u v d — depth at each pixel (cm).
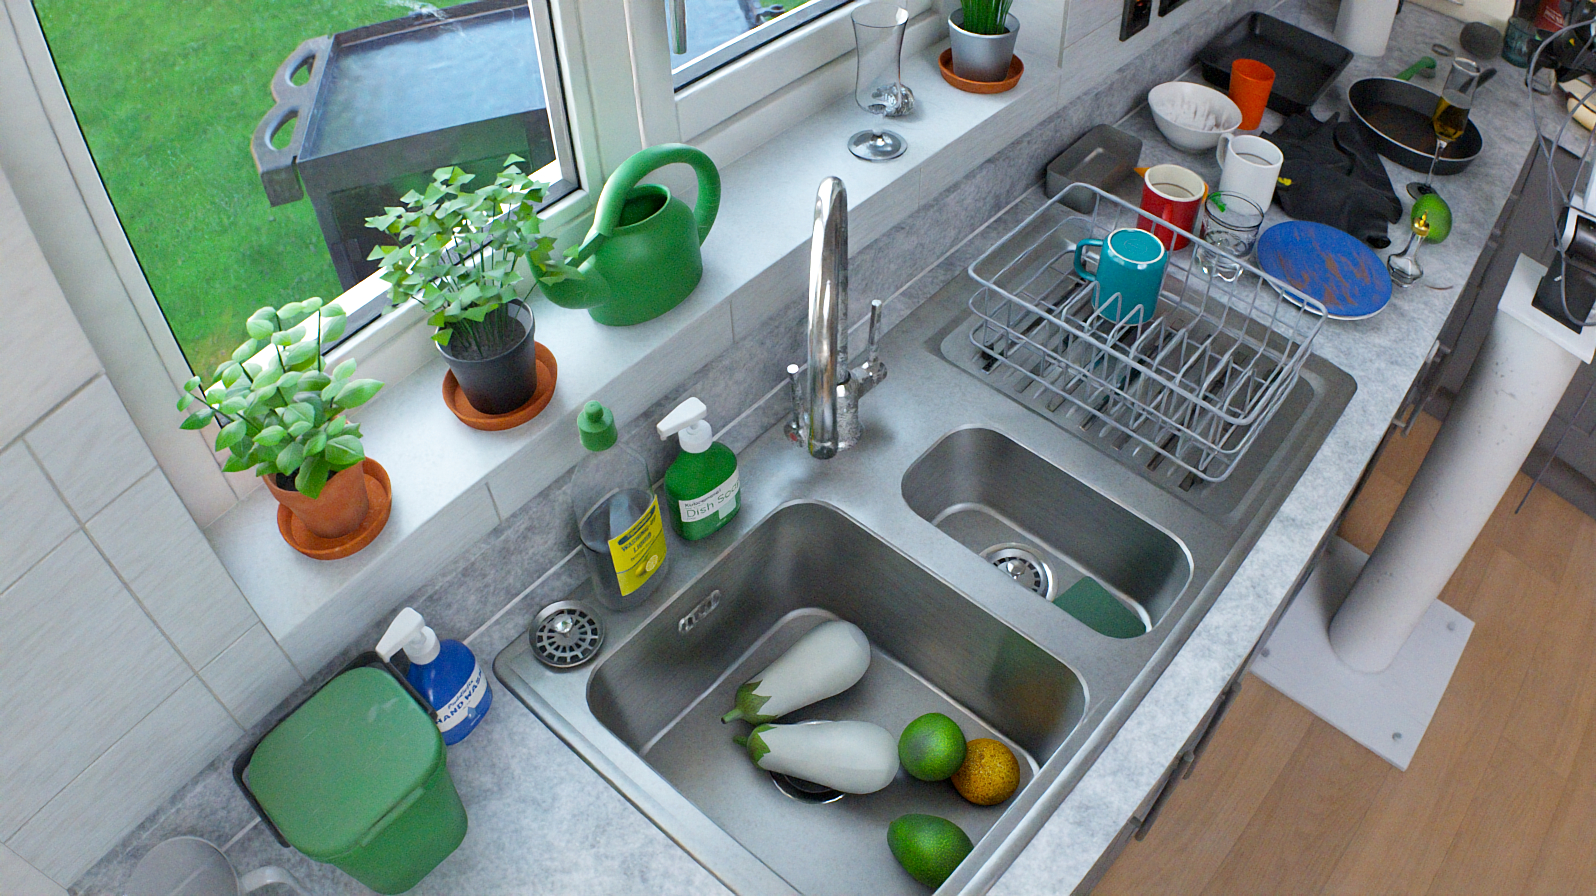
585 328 110.6
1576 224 126.7
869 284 132.3
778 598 126.4
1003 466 126.1
